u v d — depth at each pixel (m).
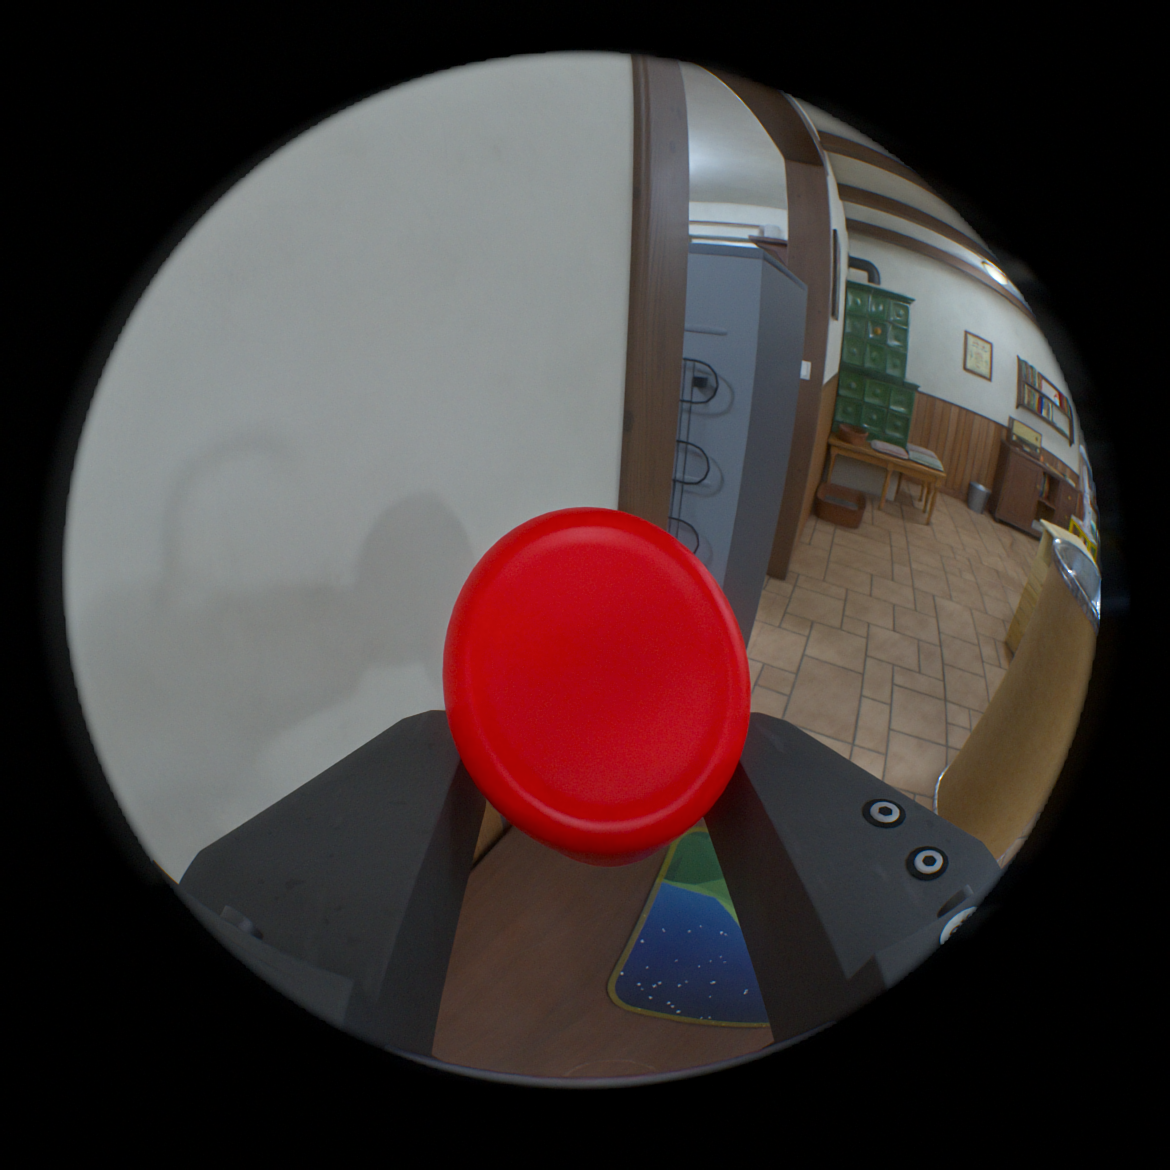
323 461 0.164
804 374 1.891
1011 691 0.873
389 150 0.122
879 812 0.059
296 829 0.055
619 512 0.091
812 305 1.737
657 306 0.334
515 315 0.228
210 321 0.101
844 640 1.937
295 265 0.120
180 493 0.114
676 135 0.272
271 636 0.161
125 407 0.082
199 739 0.134
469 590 0.083
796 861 0.053
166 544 0.113
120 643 0.098
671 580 0.085
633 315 0.323
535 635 0.081
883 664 1.783
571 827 0.068
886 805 0.061
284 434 0.145
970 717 1.446
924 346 3.536
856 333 3.268
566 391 0.289
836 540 2.837
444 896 0.061
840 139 1.224
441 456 0.218
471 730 0.073
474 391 0.223
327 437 0.162
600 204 0.251
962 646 1.857
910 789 1.210
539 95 0.161
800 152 1.250
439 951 0.053
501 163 0.173
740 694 0.077
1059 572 0.697
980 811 0.855
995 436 3.413
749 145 1.922
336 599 0.187
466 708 0.074
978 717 1.434
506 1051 0.179
